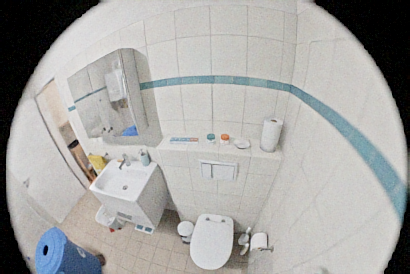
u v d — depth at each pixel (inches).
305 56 16.03
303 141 21.73
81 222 65.00
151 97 33.56
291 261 19.50
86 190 84.79
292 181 25.97
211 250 41.90
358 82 6.78
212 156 34.76
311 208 17.47
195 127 38.53
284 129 31.58
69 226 61.49
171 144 36.79
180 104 34.25
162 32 20.77
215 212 52.80
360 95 7.08
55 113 55.44
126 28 19.08
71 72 26.24
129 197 39.07
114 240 59.65
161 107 35.47
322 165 15.70
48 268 20.33
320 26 8.60
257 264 39.27
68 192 68.07
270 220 36.59
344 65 7.92
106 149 50.83
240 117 34.11
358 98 7.49
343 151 11.19
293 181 25.38
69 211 69.24
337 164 12.38
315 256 13.49
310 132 19.07
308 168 19.75
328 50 9.61
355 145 9.10
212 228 47.67
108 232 62.60
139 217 47.44
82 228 62.13
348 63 7.15
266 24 16.65
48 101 46.41
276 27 16.53
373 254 4.81
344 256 8.34
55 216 57.27
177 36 21.54
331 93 12.02
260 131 35.64
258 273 35.66
